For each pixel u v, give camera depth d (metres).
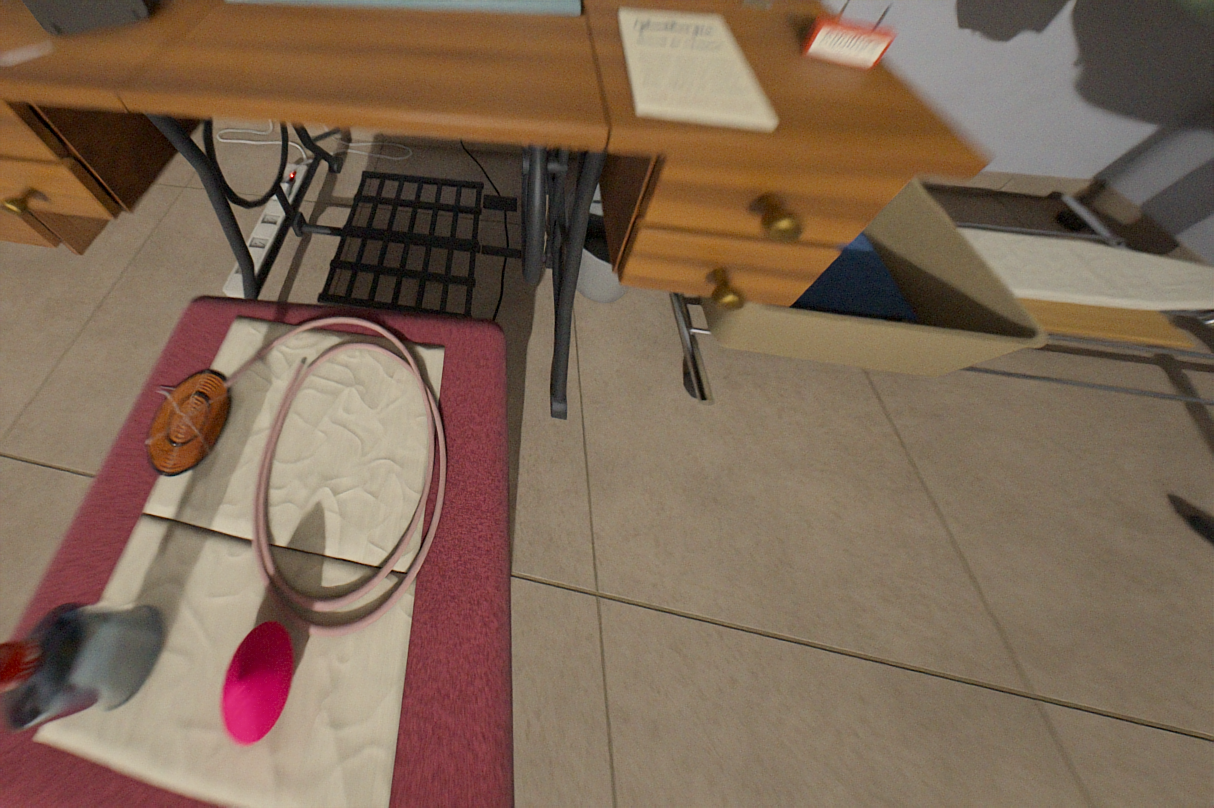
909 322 0.734
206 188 0.640
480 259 0.921
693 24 0.360
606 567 0.581
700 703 0.498
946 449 0.654
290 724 0.278
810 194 0.306
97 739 0.278
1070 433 0.661
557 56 0.342
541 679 0.516
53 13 0.389
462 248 0.856
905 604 0.545
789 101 0.291
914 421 0.681
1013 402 0.693
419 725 0.276
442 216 1.007
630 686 0.509
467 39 0.367
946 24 0.769
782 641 0.528
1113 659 0.506
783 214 0.292
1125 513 0.595
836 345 0.650
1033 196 0.964
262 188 1.094
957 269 0.668
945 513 0.603
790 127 0.273
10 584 0.596
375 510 0.352
